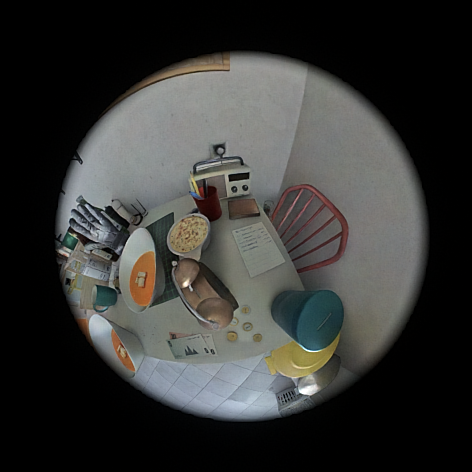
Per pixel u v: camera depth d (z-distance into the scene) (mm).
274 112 169
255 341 131
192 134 196
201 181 261
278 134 259
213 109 137
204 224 244
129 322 100
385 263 83
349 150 109
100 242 103
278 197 614
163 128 130
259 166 399
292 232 576
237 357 108
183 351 101
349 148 105
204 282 108
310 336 61
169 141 180
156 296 132
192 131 186
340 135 102
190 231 229
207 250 252
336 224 266
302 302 95
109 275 126
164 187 325
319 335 59
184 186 369
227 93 92
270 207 345
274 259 234
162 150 195
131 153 129
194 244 211
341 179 187
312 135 191
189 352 102
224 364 390
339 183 201
